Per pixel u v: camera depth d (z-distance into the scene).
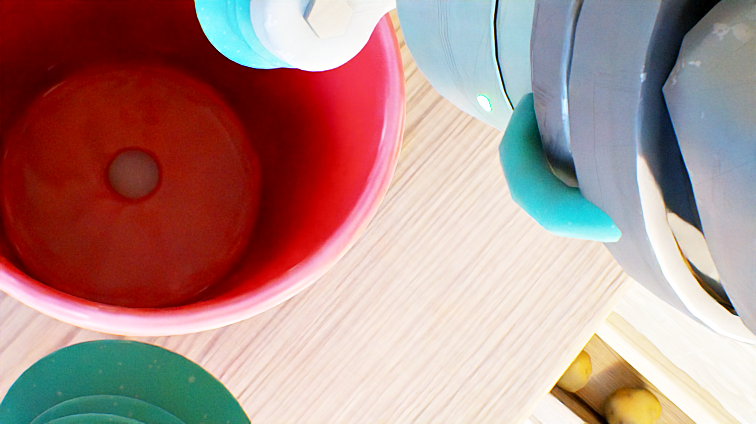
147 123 0.334
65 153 0.326
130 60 0.335
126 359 0.138
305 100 0.301
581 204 0.140
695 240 0.139
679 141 0.118
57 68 0.326
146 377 0.137
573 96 0.134
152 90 0.337
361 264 0.346
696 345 0.751
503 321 0.351
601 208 0.137
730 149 0.111
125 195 0.326
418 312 0.346
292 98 0.308
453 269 0.351
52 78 0.328
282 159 0.322
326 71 0.286
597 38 0.129
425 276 0.349
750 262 0.118
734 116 0.111
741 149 0.110
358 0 0.227
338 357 0.338
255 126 0.334
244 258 0.327
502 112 0.173
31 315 0.322
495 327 0.350
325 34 0.224
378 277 0.346
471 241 0.354
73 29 0.314
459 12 0.170
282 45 0.223
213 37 0.242
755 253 0.116
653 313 0.757
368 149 0.259
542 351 0.351
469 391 0.343
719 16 0.116
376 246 0.348
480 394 0.344
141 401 0.133
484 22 0.165
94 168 0.327
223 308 0.237
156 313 0.234
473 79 0.174
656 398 1.137
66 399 0.137
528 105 0.159
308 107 0.300
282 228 0.305
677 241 0.138
